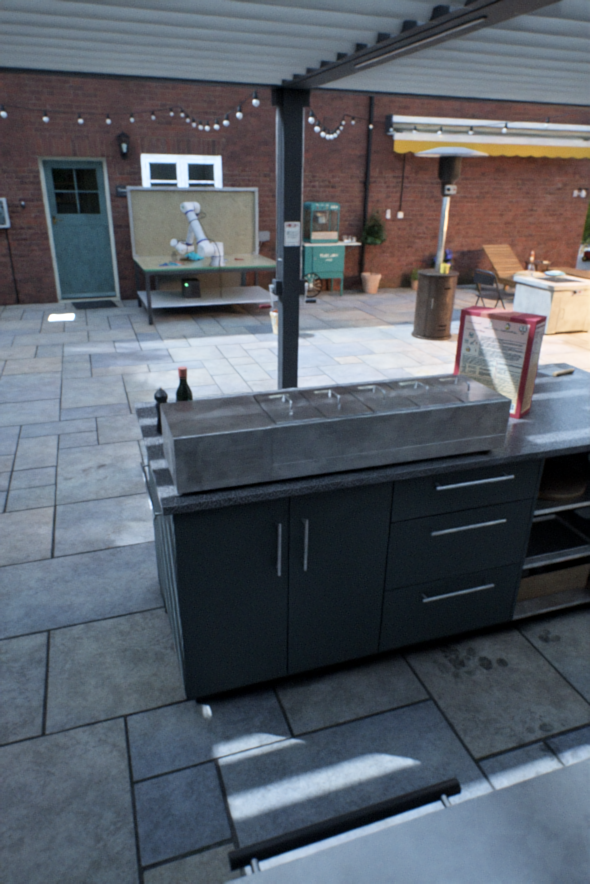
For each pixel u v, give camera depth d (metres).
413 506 2.141
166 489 1.886
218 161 9.195
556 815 0.800
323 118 9.415
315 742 2.117
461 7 1.819
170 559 2.098
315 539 2.056
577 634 2.642
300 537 2.032
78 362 6.322
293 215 3.793
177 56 2.655
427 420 2.013
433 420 2.022
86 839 1.797
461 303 9.667
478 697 2.312
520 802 0.816
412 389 2.164
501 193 10.903
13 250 8.743
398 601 2.303
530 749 2.103
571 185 11.304
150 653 2.498
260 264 8.216
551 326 7.677
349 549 2.122
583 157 11.157
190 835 1.812
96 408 5.092
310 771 2.013
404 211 10.438
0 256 8.716
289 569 2.070
